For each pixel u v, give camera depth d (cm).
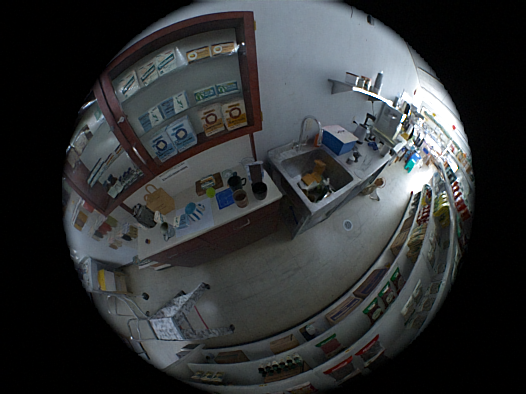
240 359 41.2
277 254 137.4
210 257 112.6
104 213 29.2
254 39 19.8
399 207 154.7
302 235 148.7
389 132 120.2
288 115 78.5
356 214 158.1
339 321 57.5
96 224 27.7
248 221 80.1
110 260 67.7
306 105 76.3
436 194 63.4
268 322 89.9
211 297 106.0
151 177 42.8
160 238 60.8
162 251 60.8
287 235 149.9
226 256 136.8
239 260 134.3
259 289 114.4
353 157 87.6
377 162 95.1
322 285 111.4
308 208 70.8
